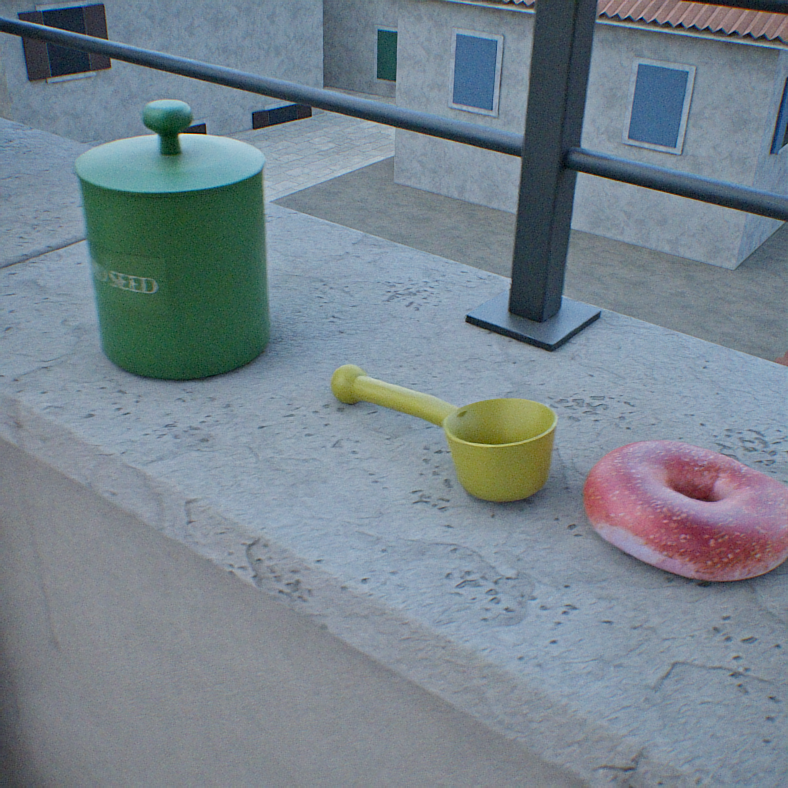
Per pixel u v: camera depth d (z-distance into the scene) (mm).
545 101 567
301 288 680
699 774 348
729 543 422
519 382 577
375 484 487
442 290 683
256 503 472
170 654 618
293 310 651
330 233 768
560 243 613
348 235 765
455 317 648
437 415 495
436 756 487
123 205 515
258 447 512
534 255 612
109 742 734
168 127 529
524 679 384
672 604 419
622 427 538
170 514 495
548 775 440
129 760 724
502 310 645
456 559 441
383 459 506
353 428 530
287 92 693
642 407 557
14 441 570
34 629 737
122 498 519
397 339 619
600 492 450
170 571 577
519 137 598
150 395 554
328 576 435
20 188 836
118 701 695
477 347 613
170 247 524
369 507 471
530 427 492
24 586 717
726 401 565
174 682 630
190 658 604
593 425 539
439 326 636
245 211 539
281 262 717
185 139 573
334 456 507
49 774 842
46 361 584
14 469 652
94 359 587
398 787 519
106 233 529
